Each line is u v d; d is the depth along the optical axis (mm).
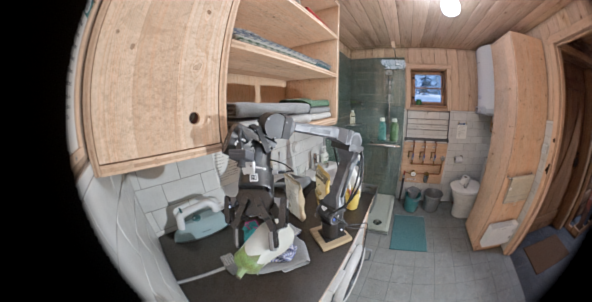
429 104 1876
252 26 599
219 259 249
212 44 241
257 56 397
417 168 1877
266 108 419
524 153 606
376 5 1000
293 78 888
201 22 203
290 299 190
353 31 1521
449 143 1713
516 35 587
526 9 395
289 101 718
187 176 396
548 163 391
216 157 547
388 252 1040
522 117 626
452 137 1695
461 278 480
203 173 473
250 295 163
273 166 904
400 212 1667
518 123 646
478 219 862
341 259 374
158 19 111
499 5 544
